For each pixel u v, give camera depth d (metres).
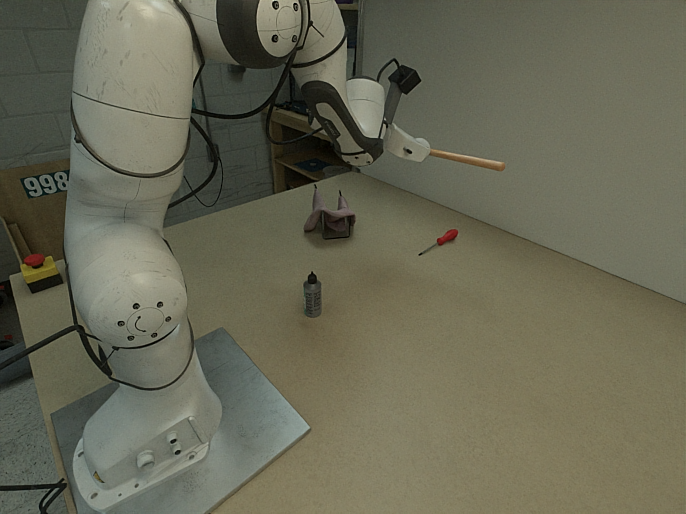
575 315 0.914
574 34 0.945
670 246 0.949
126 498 0.517
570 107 1.008
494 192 1.261
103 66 0.327
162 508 0.514
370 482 0.566
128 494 0.520
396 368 0.755
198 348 0.766
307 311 0.867
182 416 0.541
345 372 0.742
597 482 0.575
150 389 0.489
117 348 0.400
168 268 0.394
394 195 1.507
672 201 0.915
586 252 1.108
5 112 1.842
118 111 0.341
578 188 1.064
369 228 1.260
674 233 0.934
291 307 0.903
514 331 0.859
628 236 1.012
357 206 1.406
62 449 0.578
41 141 1.986
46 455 1.398
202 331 0.824
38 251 2.158
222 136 2.675
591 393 0.718
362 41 1.444
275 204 1.395
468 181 1.321
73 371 0.719
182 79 0.368
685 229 0.914
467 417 0.666
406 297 0.952
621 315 0.919
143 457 0.516
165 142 0.376
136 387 0.484
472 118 1.228
